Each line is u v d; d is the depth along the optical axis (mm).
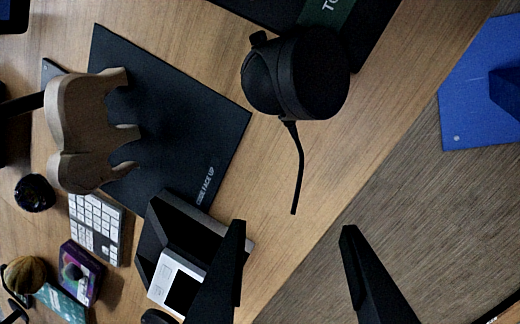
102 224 503
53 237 614
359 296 99
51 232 608
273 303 1834
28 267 632
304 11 238
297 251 396
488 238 1213
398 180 1251
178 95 355
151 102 372
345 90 247
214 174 385
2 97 478
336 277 1580
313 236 377
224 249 109
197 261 363
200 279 361
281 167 351
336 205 348
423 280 1408
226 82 330
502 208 1143
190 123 366
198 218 408
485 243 1226
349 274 112
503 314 1205
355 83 286
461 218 1221
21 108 360
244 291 466
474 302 1360
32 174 524
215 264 103
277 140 339
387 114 287
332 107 239
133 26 340
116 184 460
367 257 109
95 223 509
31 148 510
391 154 1216
